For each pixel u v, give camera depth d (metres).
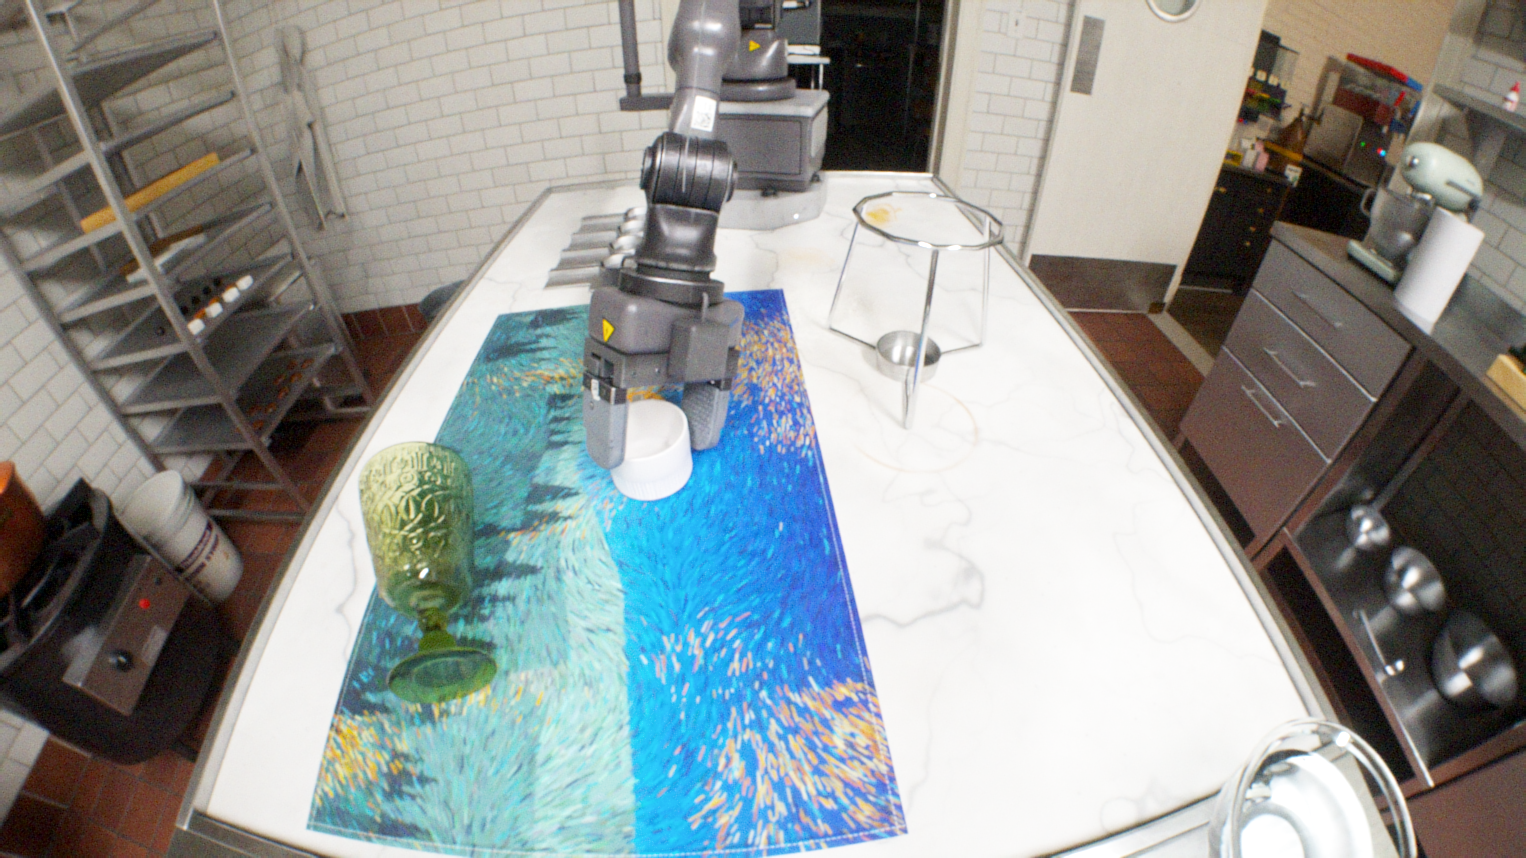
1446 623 0.738
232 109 1.256
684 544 0.360
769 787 0.245
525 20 1.440
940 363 0.525
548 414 0.454
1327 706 0.238
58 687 0.429
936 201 0.887
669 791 0.241
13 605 0.386
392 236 1.871
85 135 0.459
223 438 1.089
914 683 0.292
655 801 0.236
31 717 0.388
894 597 0.335
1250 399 1.200
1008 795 0.240
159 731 0.629
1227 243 2.467
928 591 0.338
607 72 1.615
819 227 0.773
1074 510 0.388
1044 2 1.535
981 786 0.245
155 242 0.955
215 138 1.208
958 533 0.373
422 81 1.498
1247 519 1.252
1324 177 2.272
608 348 0.320
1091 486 0.406
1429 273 0.698
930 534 0.373
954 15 1.605
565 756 0.249
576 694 0.277
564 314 0.580
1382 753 0.831
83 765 0.604
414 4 1.307
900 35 4.714
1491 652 0.669
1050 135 1.848
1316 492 1.027
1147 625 0.312
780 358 0.520
